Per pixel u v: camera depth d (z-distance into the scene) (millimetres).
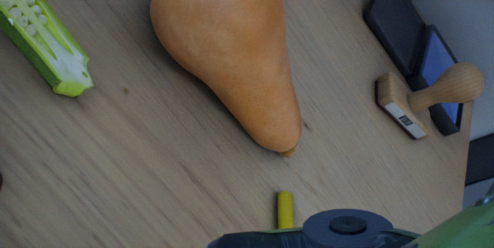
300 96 395
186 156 293
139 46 298
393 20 569
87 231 235
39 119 238
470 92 449
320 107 409
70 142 245
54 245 222
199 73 292
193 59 281
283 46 297
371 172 428
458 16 641
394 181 450
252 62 284
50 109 244
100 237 239
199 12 266
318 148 387
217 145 313
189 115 306
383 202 425
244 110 308
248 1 269
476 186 750
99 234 239
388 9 570
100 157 254
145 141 276
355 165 415
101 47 278
